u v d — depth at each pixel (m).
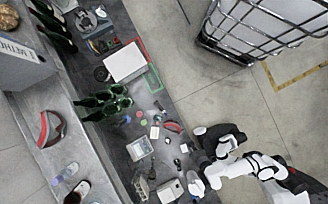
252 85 1.918
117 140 1.005
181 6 1.892
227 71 1.911
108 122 1.002
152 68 1.001
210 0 1.895
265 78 1.919
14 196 0.372
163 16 1.890
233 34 1.381
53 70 0.473
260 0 0.905
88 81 0.997
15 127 0.464
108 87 0.687
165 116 0.994
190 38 1.899
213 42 1.676
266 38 1.230
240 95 1.918
